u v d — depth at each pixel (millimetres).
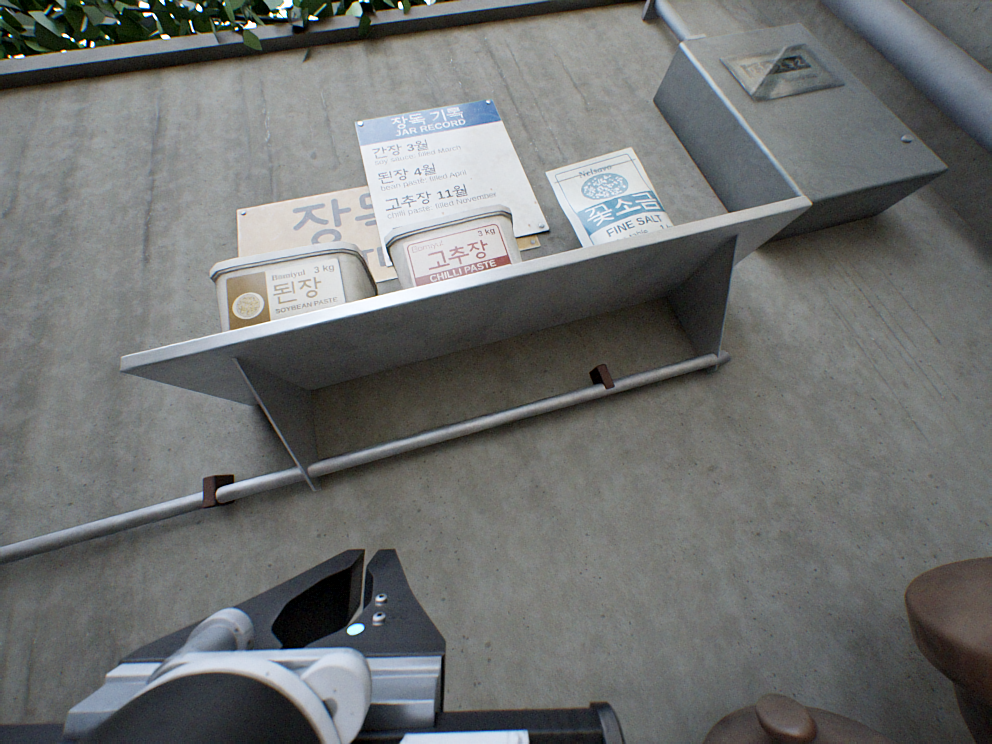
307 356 443
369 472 527
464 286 398
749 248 540
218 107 805
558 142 795
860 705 442
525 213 709
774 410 580
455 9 923
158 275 639
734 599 480
